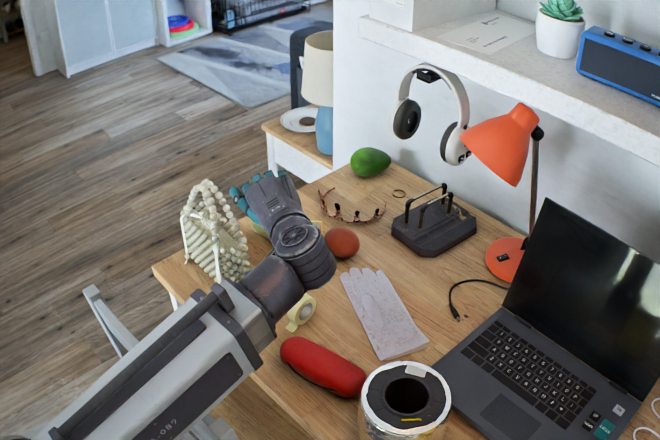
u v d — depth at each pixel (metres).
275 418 1.161
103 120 3.213
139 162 2.823
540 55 0.833
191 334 0.653
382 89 1.378
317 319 1.013
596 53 0.734
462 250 1.160
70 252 2.258
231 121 3.156
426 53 0.879
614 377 0.842
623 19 0.838
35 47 3.720
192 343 0.648
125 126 3.141
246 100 3.339
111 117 3.240
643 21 0.810
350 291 1.065
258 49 4.019
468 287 1.073
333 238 1.116
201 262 1.103
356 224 1.231
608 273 0.833
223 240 1.037
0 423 1.553
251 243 1.181
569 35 0.792
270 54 3.933
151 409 0.595
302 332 0.988
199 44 4.145
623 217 1.001
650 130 0.646
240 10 4.359
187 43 4.206
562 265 0.897
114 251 2.269
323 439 0.814
